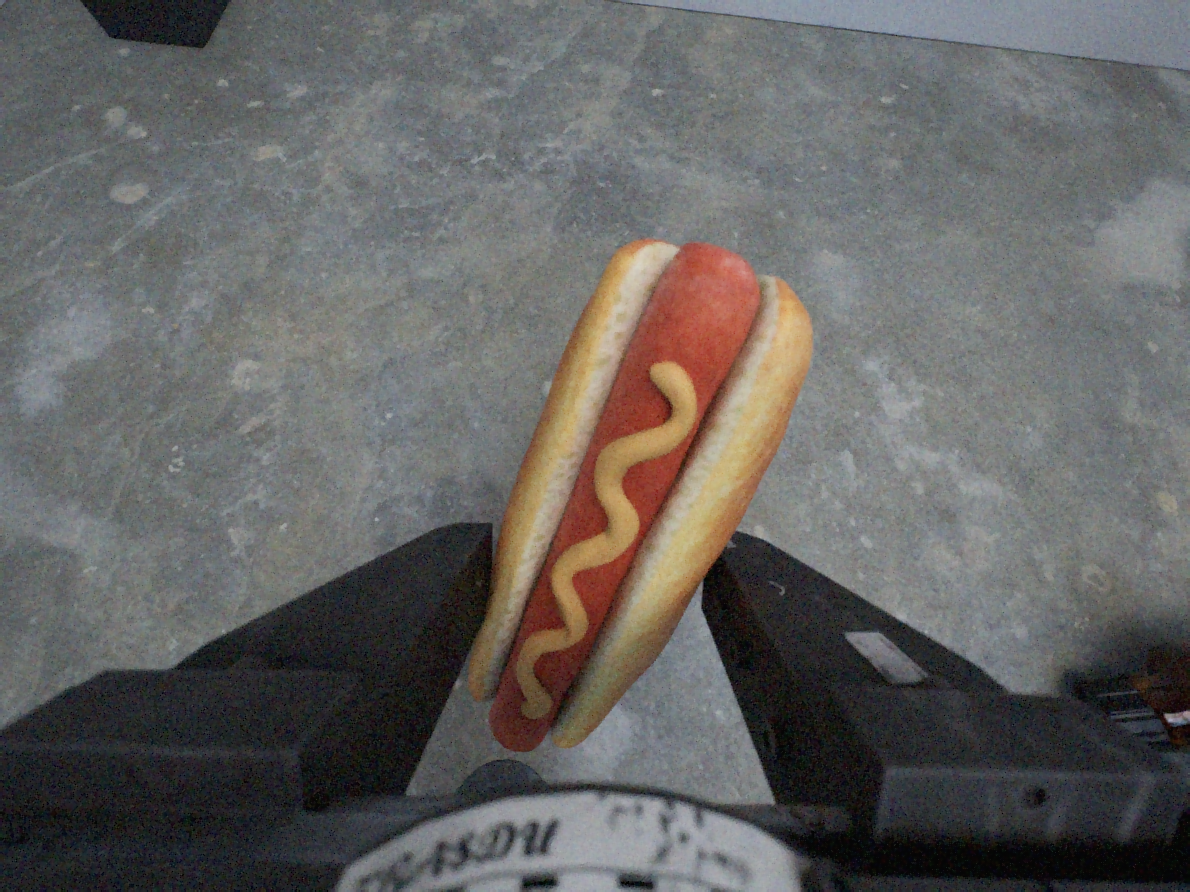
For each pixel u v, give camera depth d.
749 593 0.097
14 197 0.285
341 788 0.057
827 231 0.332
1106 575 0.257
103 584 0.215
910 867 0.051
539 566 0.116
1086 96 0.417
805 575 0.107
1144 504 0.275
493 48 0.372
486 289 0.290
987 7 0.403
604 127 0.351
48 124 0.307
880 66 0.407
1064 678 0.236
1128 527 0.269
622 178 0.333
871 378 0.290
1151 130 0.407
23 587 0.212
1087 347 0.314
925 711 0.057
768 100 0.378
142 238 0.282
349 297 0.280
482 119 0.343
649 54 0.386
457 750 0.203
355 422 0.252
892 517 0.259
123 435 0.240
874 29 0.421
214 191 0.299
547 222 0.313
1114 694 0.210
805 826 0.054
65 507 0.225
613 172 0.335
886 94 0.394
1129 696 0.207
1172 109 0.421
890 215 0.343
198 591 0.217
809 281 0.314
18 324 0.256
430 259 0.294
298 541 0.228
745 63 0.392
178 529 0.226
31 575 0.214
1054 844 0.051
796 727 0.070
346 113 0.333
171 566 0.220
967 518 0.262
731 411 0.083
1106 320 0.324
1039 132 0.392
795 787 0.070
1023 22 0.413
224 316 0.268
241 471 0.238
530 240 0.307
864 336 0.301
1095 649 0.242
